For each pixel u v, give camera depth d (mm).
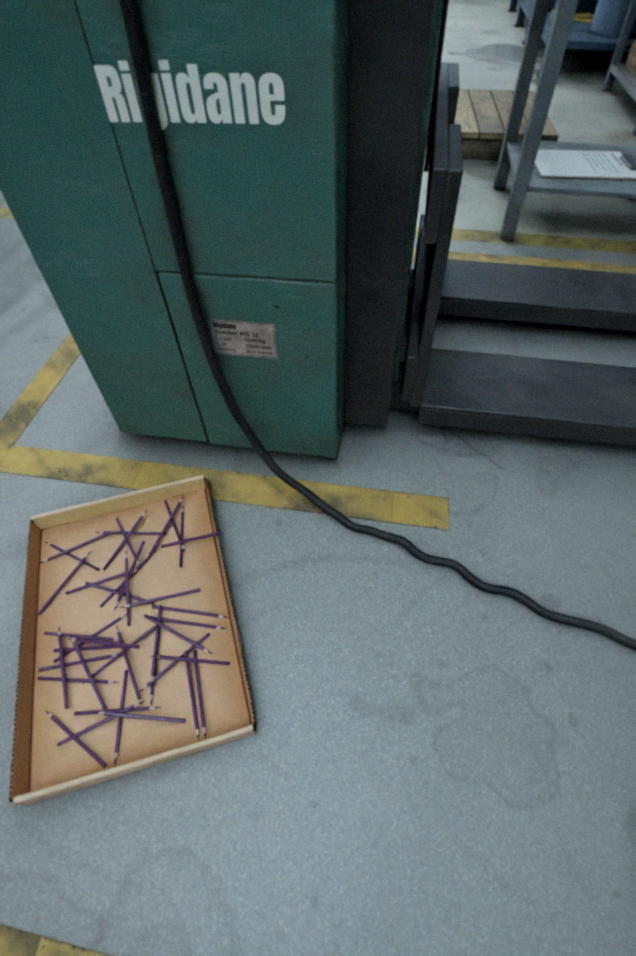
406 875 568
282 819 606
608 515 872
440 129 696
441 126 704
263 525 876
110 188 575
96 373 833
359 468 952
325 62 447
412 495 908
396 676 711
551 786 620
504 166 1661
